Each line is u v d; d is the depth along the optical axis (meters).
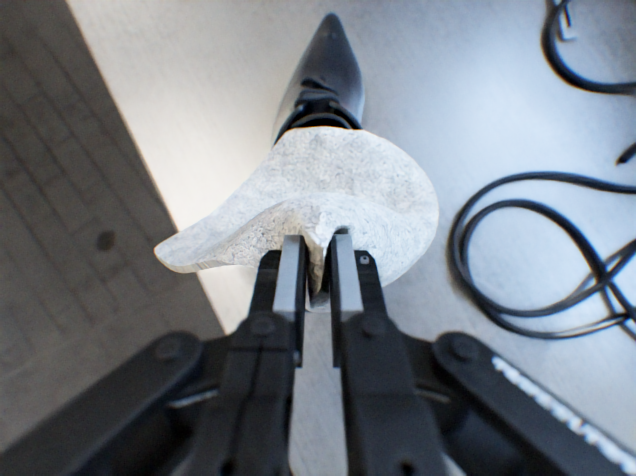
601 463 0.055
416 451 0.051
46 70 1.265
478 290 0.286
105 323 1.158
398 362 0.070
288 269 0.097
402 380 0.067
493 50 0.328
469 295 0.299
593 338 0.296
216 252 0.138
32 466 0.054
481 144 0.316
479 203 0.309
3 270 1.173
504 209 0.309
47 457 0.055
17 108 1.245
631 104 0.324
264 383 0.066
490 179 0.312
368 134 0.195
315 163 0.201
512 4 0.334
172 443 0.076
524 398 0.064
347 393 0.084
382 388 0.065
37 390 1.127
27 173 1.216
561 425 0.060
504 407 0.062
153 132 0.311
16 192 1.207
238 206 0.209
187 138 0.311
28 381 1.130
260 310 0.089
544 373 0.292
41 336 1.148
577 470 0.054
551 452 0.056
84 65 1.272
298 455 0.280
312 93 0.222
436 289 0.299
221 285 0.295
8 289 1.165
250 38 0.324
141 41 0.321
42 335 1.149
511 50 0.328
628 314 0.290
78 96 1.255
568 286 0.302
